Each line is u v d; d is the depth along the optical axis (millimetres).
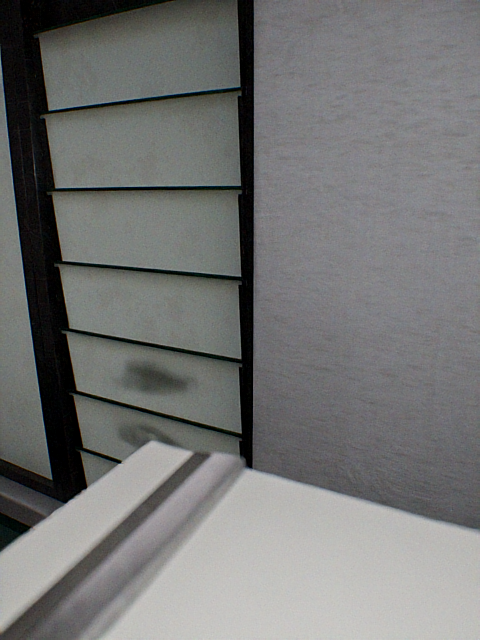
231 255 734
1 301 1026
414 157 513
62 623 138
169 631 152
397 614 157
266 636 150
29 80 813
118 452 975
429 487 601
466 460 570
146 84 728
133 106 740
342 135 543
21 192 881
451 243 518
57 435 1016
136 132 753
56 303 939
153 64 712
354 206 557
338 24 513
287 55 548
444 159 500
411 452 601
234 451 822
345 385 621
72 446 1026
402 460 609
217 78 673
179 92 707
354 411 624
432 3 466
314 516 208
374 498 642
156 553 165
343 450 646
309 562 181
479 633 148
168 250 787
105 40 736
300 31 534
